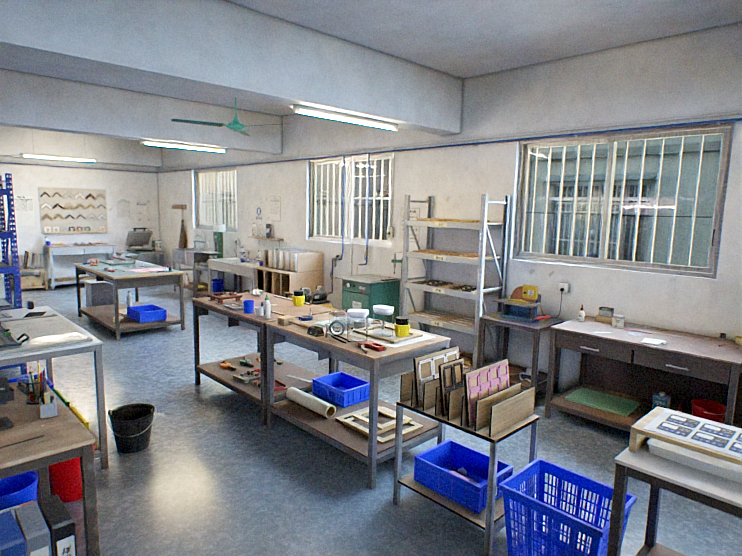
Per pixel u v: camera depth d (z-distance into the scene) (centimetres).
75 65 311.5
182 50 333.6
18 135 944.4
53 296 928.9
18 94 553.8
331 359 444.9
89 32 295.4
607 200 450.9
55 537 186.1
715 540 271.7
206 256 990.9
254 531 270.9
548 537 231.0
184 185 1062.1
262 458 349.4
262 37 372.7
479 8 353.0
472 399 258.3
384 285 593.8
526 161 507.7
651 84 412.7
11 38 270.5
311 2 348.9
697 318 402.9
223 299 457.8
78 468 292.5
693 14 355.4
